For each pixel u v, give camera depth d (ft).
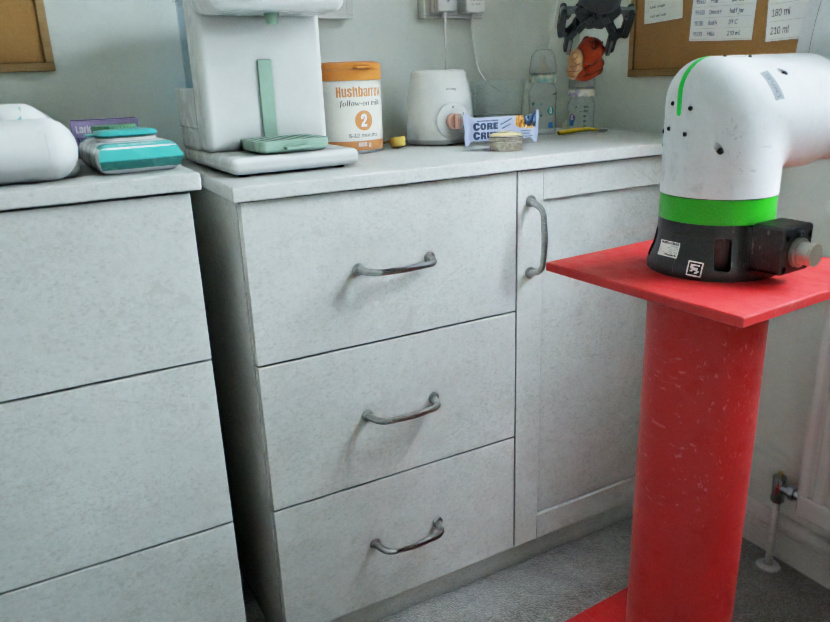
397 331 3.907
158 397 3.201
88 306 2.963
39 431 2.997
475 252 4.019
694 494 3.090
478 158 3.987
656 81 5.191
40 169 2.796
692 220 2.794
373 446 4.026
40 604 3.187
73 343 2.972
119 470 3.202
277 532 3.871
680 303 2.590
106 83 4.265
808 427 4.338
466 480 4.425
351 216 3.602
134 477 3.243
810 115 2.689
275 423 3.696
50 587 3.189
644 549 3.334
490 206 3.988
